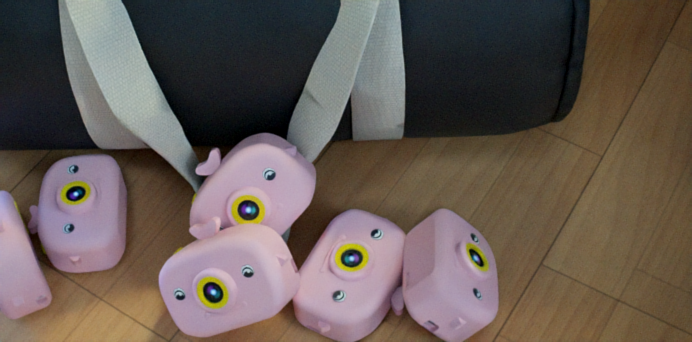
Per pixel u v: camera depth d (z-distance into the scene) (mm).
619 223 748
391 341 702
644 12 894
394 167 802
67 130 751
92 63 671
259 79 699
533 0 660
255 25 677
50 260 755
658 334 683
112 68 678
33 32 687
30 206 804
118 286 749
